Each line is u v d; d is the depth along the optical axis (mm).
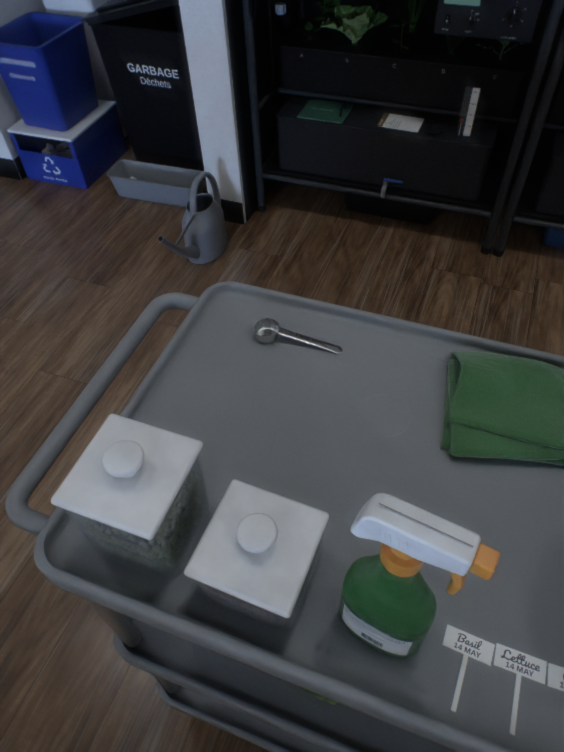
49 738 1189
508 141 2335
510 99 1919
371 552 597
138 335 812
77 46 2317
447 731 479
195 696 1089
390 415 710
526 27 1601
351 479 654
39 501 1548
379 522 385
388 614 465
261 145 2287
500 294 2014
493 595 565
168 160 2558
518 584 571
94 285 2122
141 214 2410
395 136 1989
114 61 2271
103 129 2556
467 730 491
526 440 655
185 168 2428
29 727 1203
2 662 1287
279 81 2225
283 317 830
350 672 525
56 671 1271
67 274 2169
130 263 2199
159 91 2296
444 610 557
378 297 2026
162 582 585
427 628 473
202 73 1922
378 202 2280
